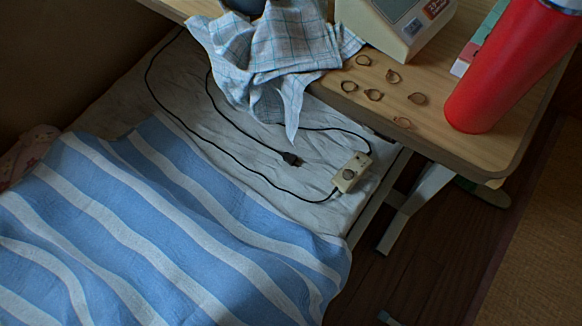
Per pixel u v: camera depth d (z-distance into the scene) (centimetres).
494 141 39.0
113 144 81.0
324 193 76.4
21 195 60.7
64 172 66.5
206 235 58.9
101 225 61.6
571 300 98.8
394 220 102.7
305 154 80.8
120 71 103.2
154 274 56.0
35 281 58.0
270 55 44.1
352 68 44.7
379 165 78.4
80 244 59.0
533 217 109.6
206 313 52.6
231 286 54.1
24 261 59.6
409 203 94.3
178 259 57.2
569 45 25.9
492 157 38.2
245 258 56.9
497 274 103.0
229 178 76.4
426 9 42.5
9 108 82.1
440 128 40.1
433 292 102.0
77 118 89.9
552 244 105.8
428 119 40.7
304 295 62.6
